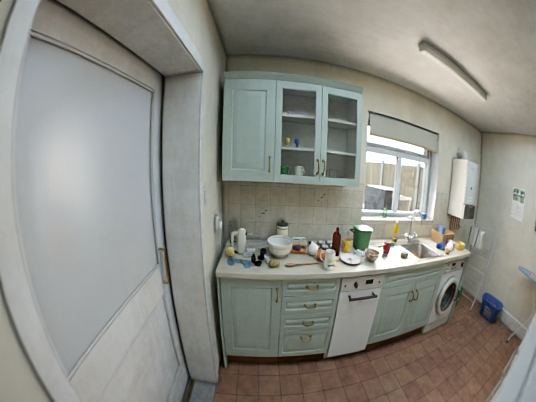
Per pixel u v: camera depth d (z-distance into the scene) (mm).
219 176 1728
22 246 196
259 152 1538
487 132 1708
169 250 1181
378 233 2034
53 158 328
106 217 633
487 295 1596
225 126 1488
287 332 1536
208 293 1361
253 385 1440
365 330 1579
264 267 1477
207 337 1314
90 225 532
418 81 1492
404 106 1794
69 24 241
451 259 1495
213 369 1381
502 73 522
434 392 1002
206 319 1283
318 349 1602
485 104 1101
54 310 302
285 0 920
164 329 1115
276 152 1542
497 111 1022
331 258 1438
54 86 274
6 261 71
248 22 1160
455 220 2020
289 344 1565
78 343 382
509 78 480
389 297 1547
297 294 1471
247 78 1427
